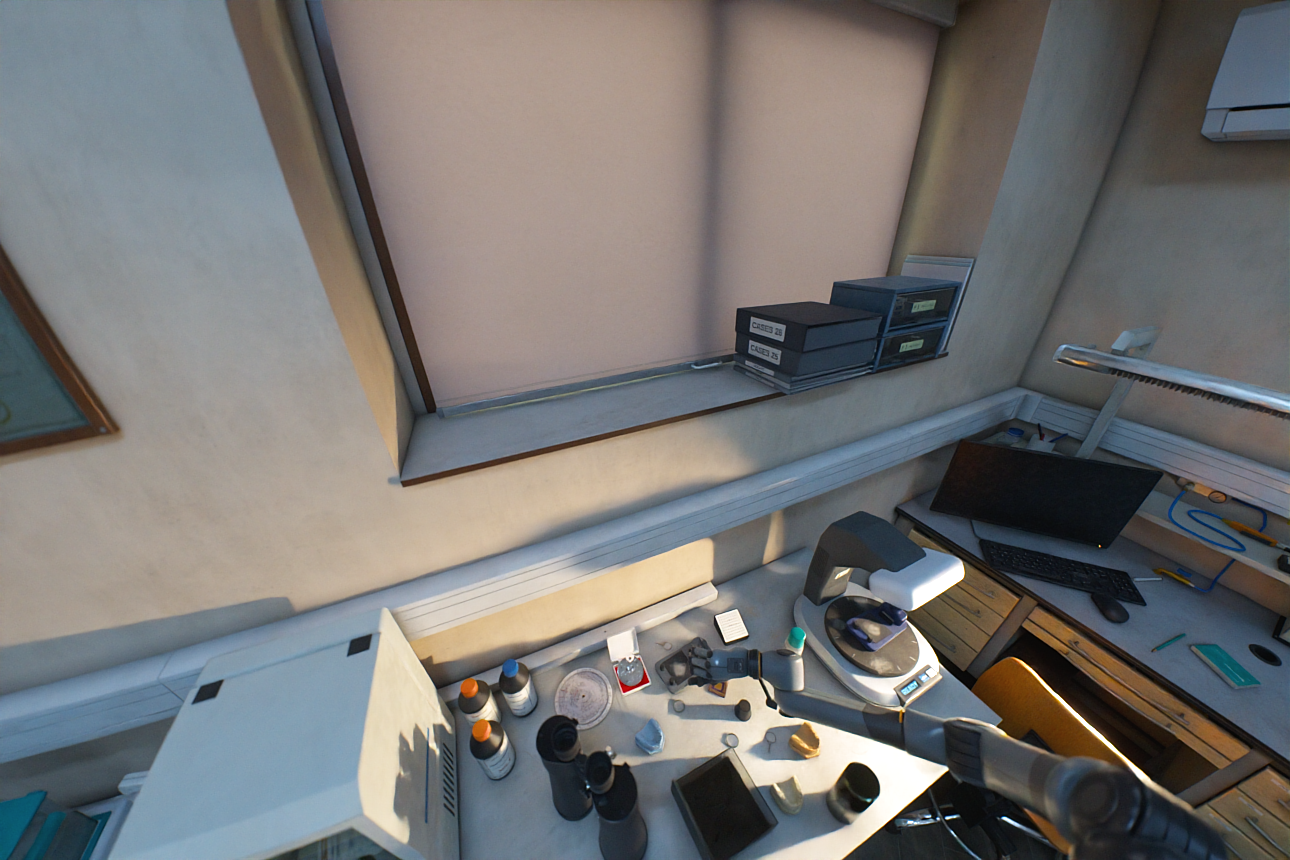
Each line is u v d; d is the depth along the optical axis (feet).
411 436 2.653
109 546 1.724
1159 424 3.769
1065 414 4.426
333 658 1.919
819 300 3.854
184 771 1.440
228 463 1.800
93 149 1.181
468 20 1.957
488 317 2.697
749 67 2.615
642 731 2.803
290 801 1.372
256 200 1.439
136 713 1.950
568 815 2.345
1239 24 2.341
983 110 3.067
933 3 2.809
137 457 1.630
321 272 1.671
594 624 3.530
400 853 1.665
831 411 3.517
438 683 3.073
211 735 1.573
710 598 3.825
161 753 1.493
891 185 3.571
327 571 2.258
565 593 3.181
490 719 2.769
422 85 2.009
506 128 2.250
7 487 1.454
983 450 4.066
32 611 1.682
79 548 1.671
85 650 1.868
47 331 1.305
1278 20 2.155
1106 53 2.937
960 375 4.209
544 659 3.271
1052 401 4.528
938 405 4.297
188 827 1.272
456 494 2.379
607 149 2.515
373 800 1.508
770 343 3.081
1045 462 3.820
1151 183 3.422
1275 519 3.054
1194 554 3.650
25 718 1.699
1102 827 1.030
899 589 2.508
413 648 2.799
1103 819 1.039
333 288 1.784
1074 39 2.721
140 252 1.356
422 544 2.439
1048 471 3.841
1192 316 3.379
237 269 1.507
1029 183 3.254
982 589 4.205
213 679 1.806
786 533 4.166
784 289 3.617
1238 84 2.444
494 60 2.080
